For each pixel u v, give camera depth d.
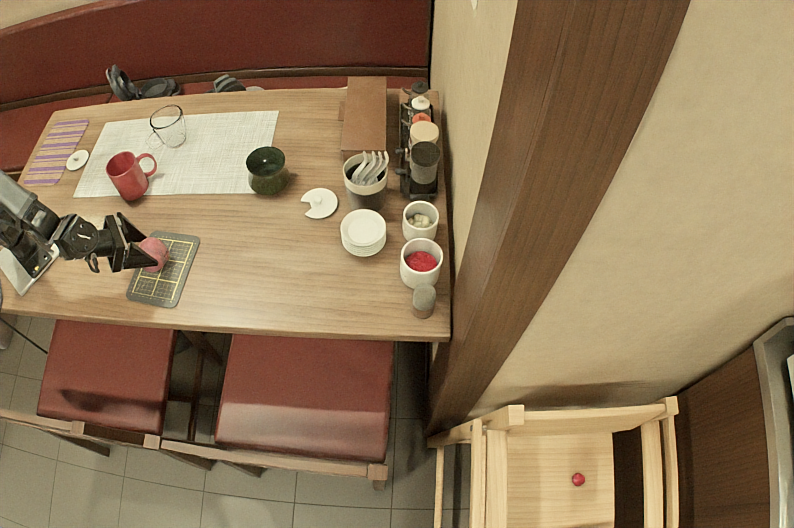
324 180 1.169
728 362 0.890
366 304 1.010
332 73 1.789
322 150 1.216
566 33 0.313
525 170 0.455
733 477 0.786
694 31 0.291
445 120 1.285
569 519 0.939
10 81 1.769
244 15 1.564
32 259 1.083
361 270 1.048
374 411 1.178
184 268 1.071
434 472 1.501
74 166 1.248
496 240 0.592
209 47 1.689
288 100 1.315
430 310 0.961
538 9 0.373
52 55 1.671
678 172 0.436
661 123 0.384
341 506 1.465
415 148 1.037
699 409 0.989
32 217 0.824
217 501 1.484
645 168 0.440
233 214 1.137
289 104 1.306
